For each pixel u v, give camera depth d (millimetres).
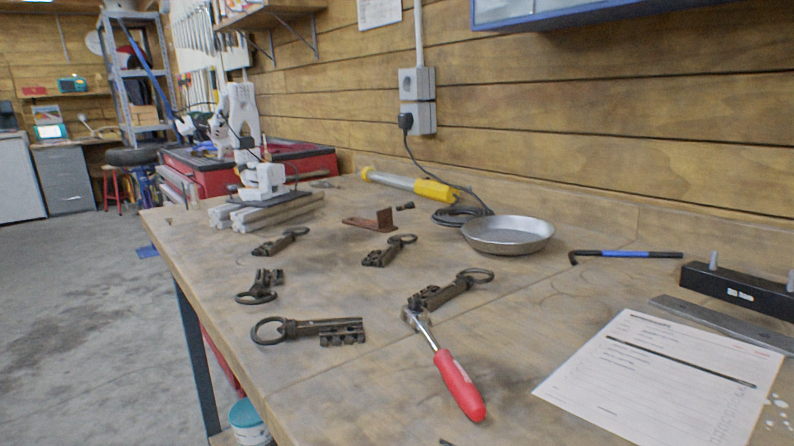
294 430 388
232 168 1400
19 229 4551
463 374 412
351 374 458
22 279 3230
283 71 1896
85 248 3833
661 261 683
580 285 621
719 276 555
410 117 1143
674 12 676
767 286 522
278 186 1039
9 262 3600
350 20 1397
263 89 2128
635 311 543
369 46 1343
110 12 3447
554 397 407
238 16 1608
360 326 529
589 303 571
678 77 691
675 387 410
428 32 1122
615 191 819
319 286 667
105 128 5432
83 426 1725
